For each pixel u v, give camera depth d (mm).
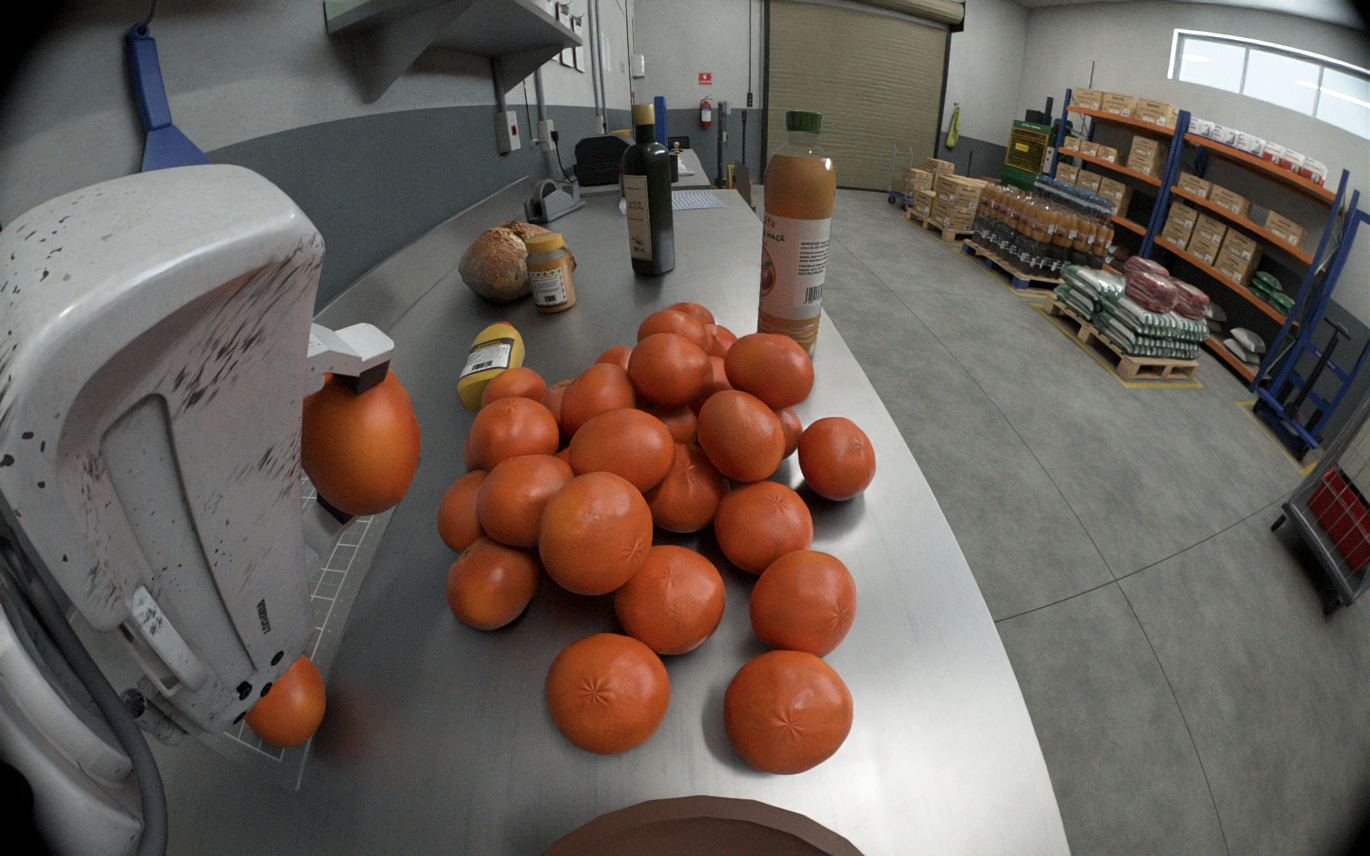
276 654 105
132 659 123
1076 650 916
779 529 239
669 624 202
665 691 182
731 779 174
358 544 274
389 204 584
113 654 106
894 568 265
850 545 282
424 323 581
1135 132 3005
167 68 118
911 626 232
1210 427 1653
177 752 110
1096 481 1421
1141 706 717
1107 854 446
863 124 5548
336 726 170
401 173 602
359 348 110
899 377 2010
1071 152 3778
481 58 809
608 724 161
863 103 5318
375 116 491
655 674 182
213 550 62
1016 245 3035
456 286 694
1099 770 630
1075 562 1149
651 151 532
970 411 1801
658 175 559
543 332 527
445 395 429
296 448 85
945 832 138
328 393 112
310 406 109
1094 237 2777
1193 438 1585
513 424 253
